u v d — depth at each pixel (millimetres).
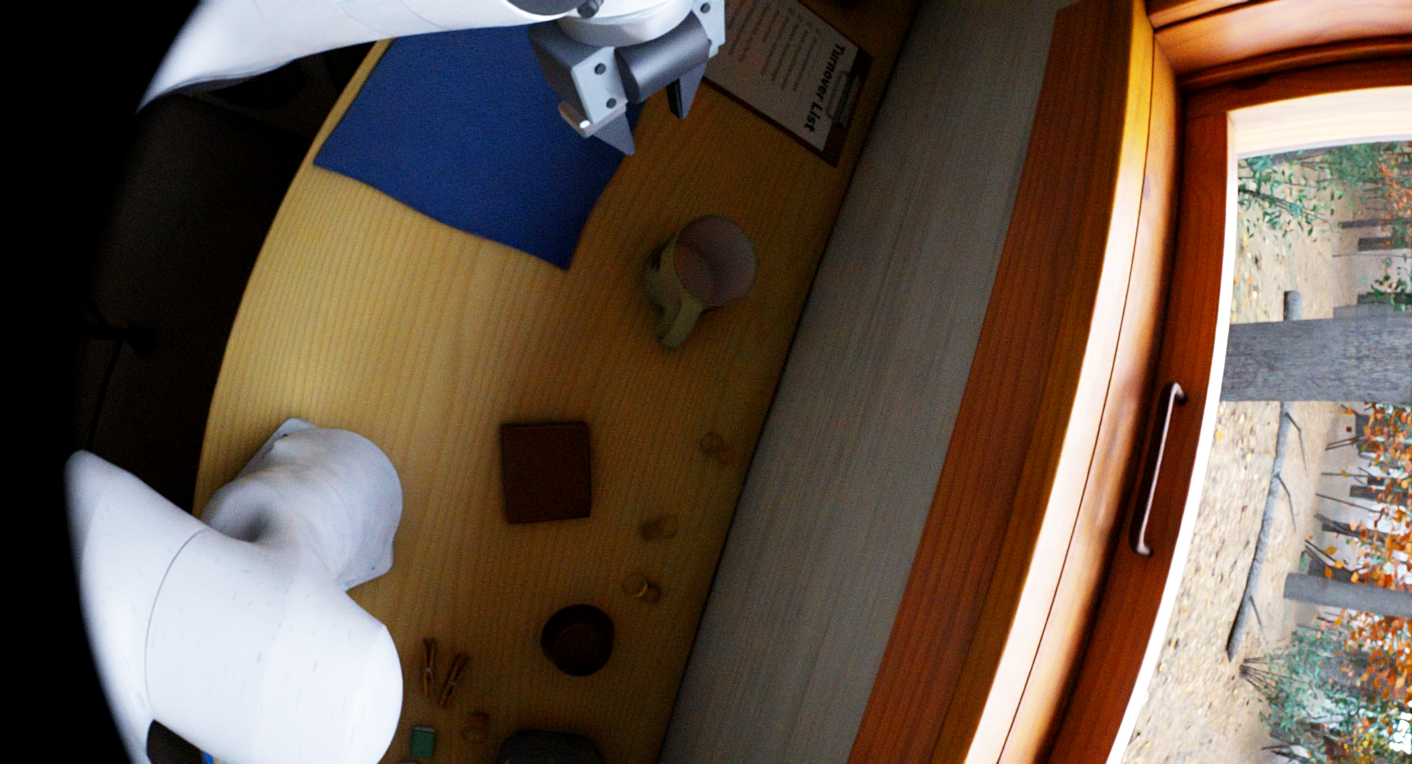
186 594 110
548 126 470
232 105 582
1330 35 253
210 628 114
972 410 386
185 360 673
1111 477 334
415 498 441
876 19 712
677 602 631
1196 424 329
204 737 99
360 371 397
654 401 588
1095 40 389
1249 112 344
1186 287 360
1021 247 396
